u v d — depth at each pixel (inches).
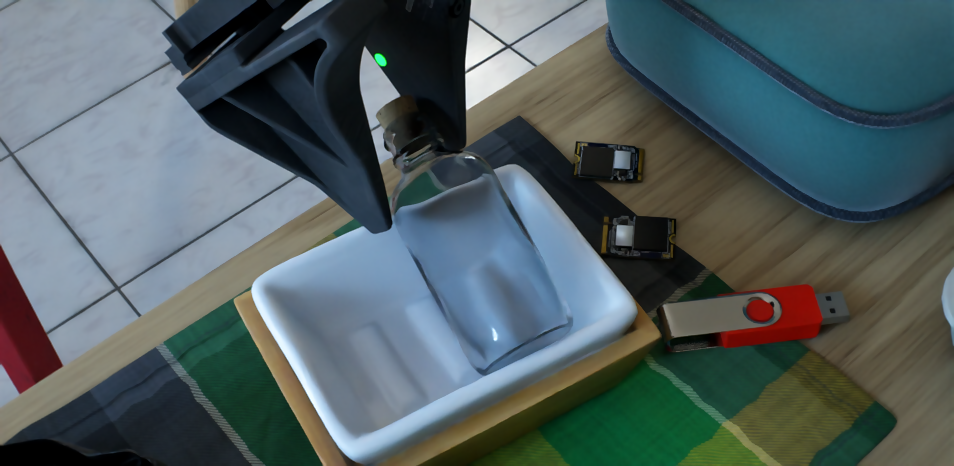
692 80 20.31
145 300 60.34
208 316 19.36
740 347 18.42
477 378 17.25
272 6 14.53
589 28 71.74
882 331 18.49
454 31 16.30
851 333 18.51
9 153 67.85
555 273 17.78
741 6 19.25
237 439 17.85
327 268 17.57
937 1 18.96
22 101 70.61
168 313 19.50
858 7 18.93
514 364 16.12
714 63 19.66
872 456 17.10
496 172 18.40
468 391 15.85
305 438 17.79
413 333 17.85
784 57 18.65
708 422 17.60
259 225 63.15
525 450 17.45
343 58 13.68
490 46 71.16
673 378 18.13
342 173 16.44
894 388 17.81
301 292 17.50
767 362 18.21
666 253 19.62
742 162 20.95
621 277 19.40
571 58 22.89
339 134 15.06
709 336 18.55
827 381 17.92
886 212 19.36
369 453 15.45
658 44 20.59
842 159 18.54
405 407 16.93
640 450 17.37
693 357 18.35
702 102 20.48
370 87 69.45
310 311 17.65
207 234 62.95
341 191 16.84
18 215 64.61
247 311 17.59
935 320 18.56
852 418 17.48
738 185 20.61
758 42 18.95
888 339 18.39
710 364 18.25
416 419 15.63
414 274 18.24
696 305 18.46
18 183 66.19
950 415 17.44
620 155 21.07
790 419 17.54
